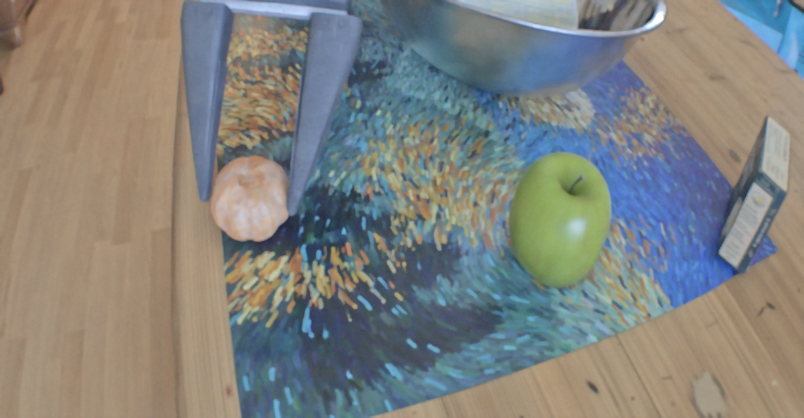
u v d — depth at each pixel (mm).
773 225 452
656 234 422
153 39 2119
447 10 422
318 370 309
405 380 311
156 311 1207
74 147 1583
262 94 498
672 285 383
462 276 372
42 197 1403
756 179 356
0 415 901
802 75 1033
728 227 398
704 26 812
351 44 356
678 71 655
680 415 303
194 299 332
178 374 293
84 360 1069
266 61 540
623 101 569
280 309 336
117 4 2364
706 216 447
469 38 434
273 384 298
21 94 1774
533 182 345
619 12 574
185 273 345
